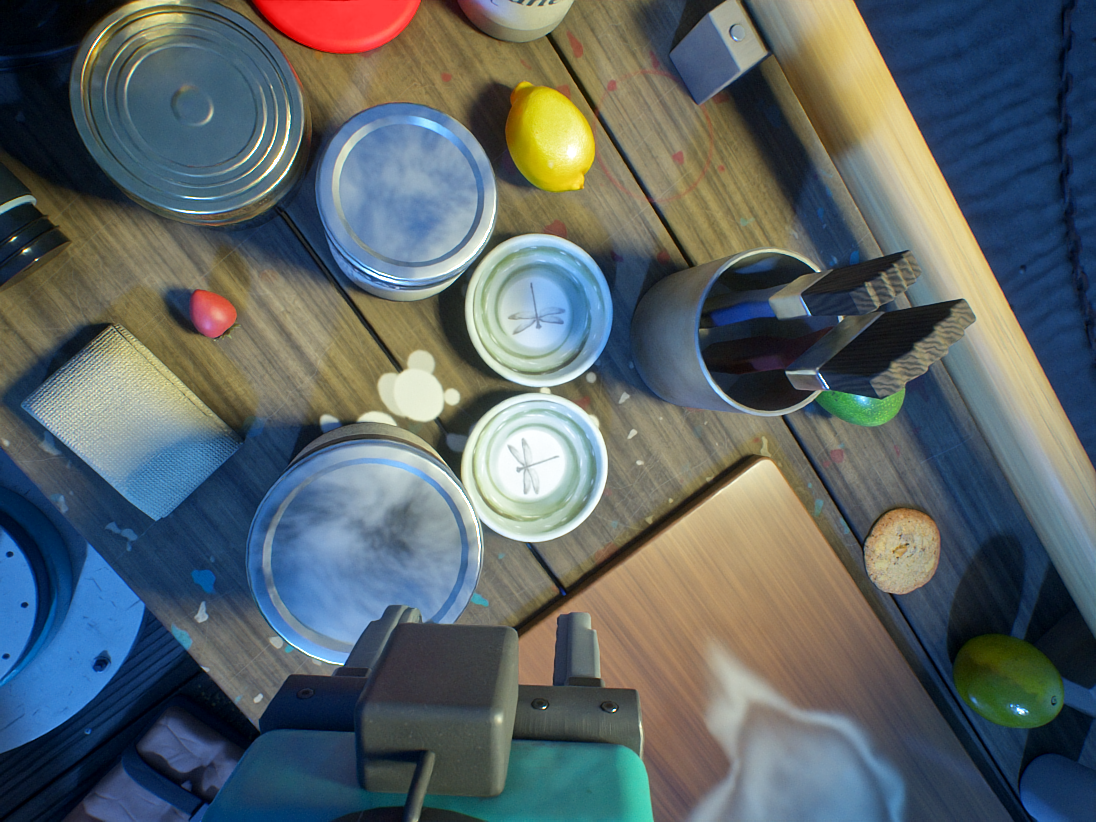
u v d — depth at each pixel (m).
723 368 0.450
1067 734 0.611
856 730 0.539
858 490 0.541
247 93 0.344
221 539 0.429
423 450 0.352
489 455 0.457
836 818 0.538
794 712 0.524
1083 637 0.573
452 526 0.344
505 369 0.443
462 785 0.147
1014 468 0.493
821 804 0.534
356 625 0.335
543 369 0.458
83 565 1.084
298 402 0.435
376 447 0.329
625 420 0.489
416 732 0.145
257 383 0.428
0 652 0.983
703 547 0.496
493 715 0.144
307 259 0.431
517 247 0.443
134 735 1.163
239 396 0.426
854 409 0.481
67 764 1.143
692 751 0.505
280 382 0.431
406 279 0.350
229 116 0.342
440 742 0.145
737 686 0.509
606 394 0.485
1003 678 0.519
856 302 0.292
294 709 0.176
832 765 0.534
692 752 0.505
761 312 0.376
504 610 0.477
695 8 0.482
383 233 0.348
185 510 0.423
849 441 0.536
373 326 0.444
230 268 0.420
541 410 0.460
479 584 0.471
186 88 0.337
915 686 0.550
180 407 0.397
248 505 0.432
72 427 0.385
